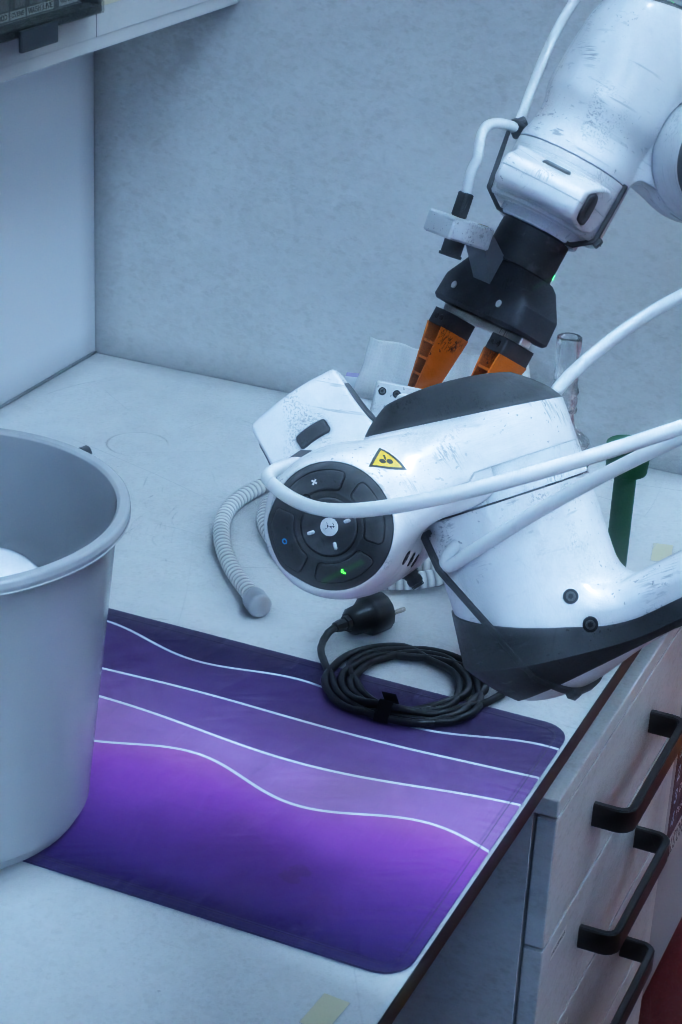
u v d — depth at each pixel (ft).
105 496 4.736
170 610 5.851
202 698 5.380
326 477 3.454
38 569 4.253
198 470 6.787
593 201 4.554
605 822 6.132
